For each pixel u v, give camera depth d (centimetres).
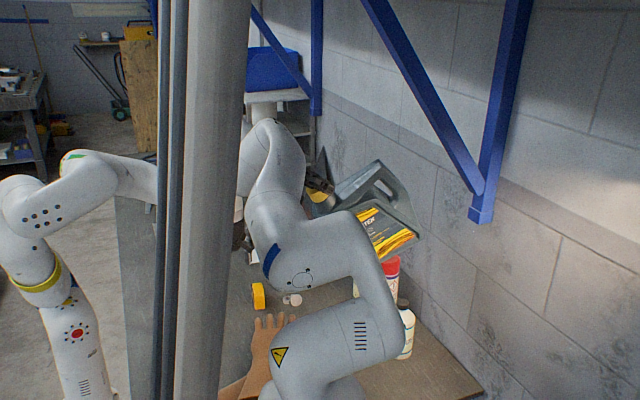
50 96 678.7
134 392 124.2
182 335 46.5
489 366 122.9
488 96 107.8
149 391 124.4
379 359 59.2
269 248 60.4
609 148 83.7
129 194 103.0
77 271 335.5
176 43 43.0
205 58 36.6
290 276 59.2
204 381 49.4
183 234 44.5
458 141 100.3
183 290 45.3
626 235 83.5
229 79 37.9
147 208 217.8
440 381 127.2
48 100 661.3
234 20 36.3
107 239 375.1
